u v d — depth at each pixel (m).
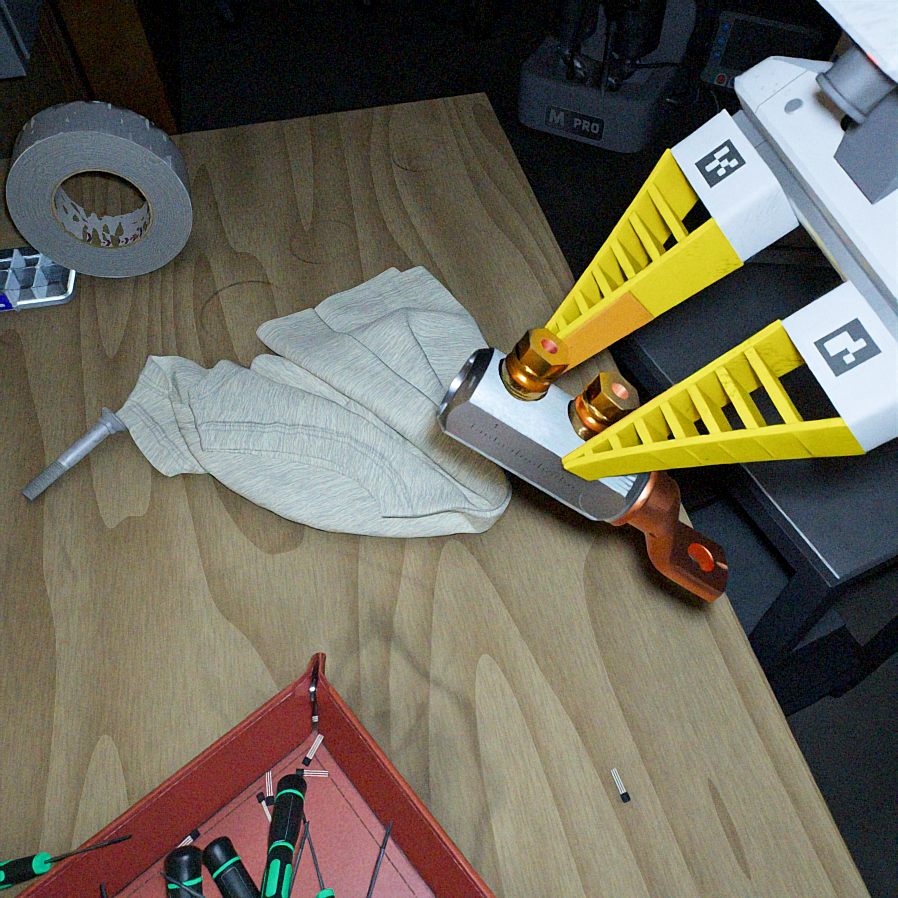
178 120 2.472
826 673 1.240
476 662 0.490
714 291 0.830
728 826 0.431
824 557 0.637
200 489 0.574
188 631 0.506
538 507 0.558
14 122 1.043
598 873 0.418
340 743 0.447
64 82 1.308
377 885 0.414
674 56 2.313
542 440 0.284
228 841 0.415
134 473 0.583
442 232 0.748
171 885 0.375
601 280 0.283
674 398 0.254
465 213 0.765
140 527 0.555
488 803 0.440
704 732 0.461
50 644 0.503
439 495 0.510
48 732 0.469
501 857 0.424
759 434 0.231
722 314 0.809
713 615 0.506
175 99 2.493
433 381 0.580
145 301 0.697
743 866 0.419
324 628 0.506
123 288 0.709
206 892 0.414
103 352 0.660
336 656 0.494
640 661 0.488
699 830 0.430
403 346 0.587
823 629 1.179
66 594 0.524
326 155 0.830
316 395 0.575
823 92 0.241
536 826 0.433
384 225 0.756
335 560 0.536
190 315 0.685
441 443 0.539
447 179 0.800
